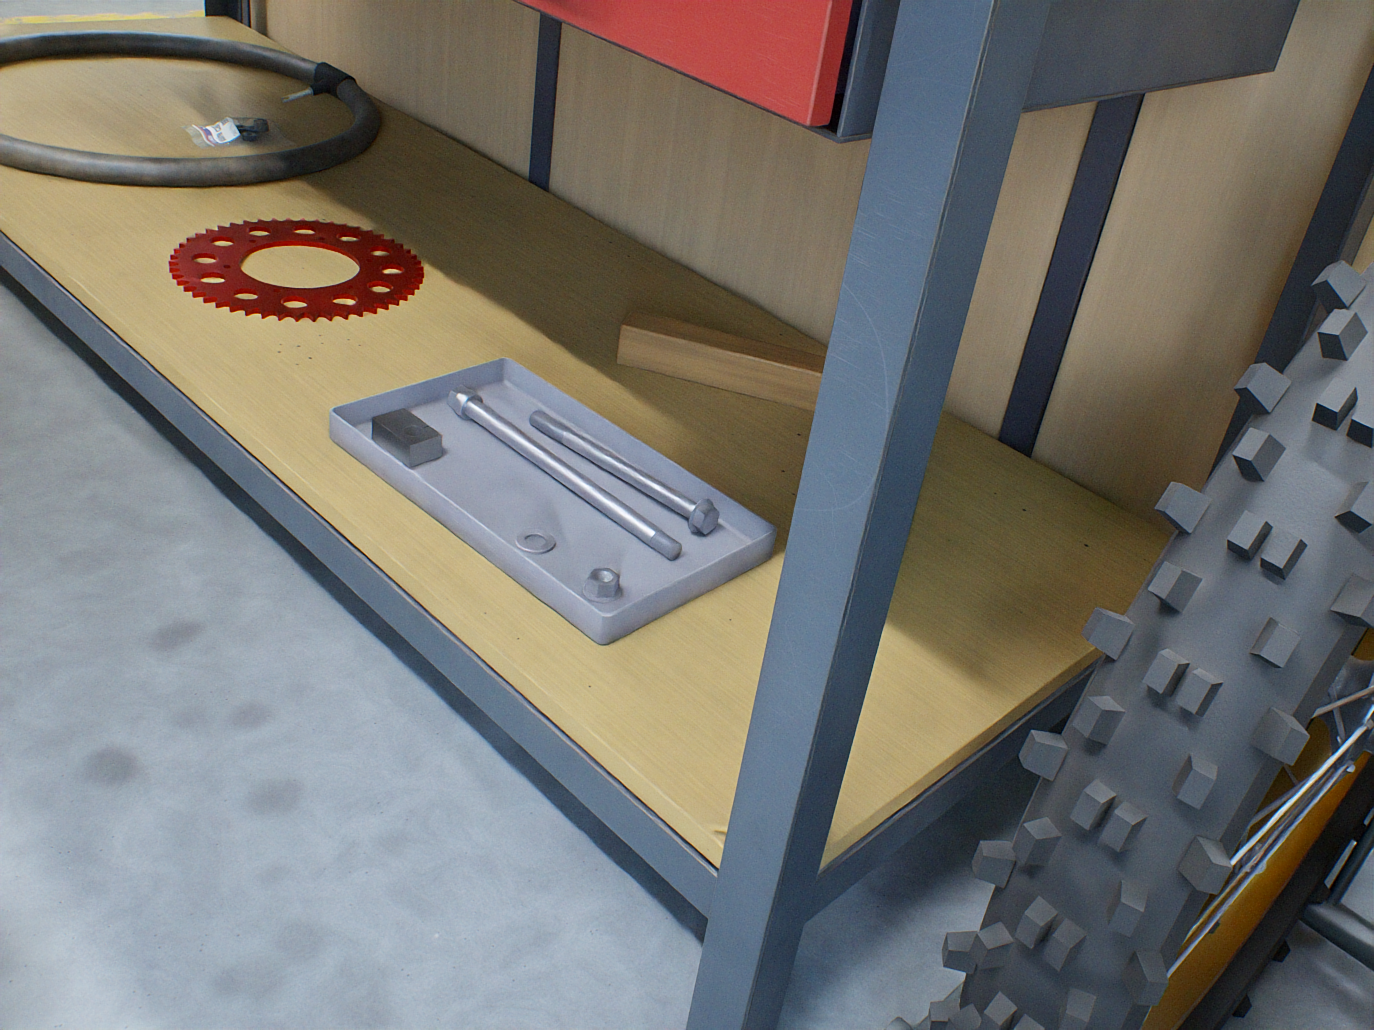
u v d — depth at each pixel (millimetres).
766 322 1496
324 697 1174
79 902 953
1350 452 512
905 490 650
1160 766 521
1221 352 1192
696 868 829
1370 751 777
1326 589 505
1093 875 540
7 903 942
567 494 1115
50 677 1138
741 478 1192
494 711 951
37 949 915
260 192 1568
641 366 1338
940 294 584
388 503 1064
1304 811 790
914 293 574
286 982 926
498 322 1379
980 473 1277
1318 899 1041
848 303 602
